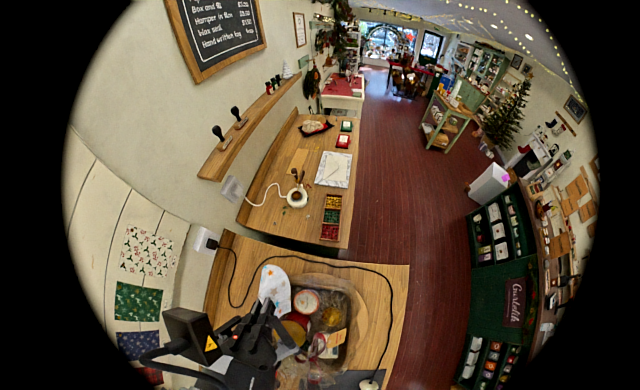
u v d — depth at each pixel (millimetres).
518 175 1474
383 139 2128
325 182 716
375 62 4599
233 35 286
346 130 924
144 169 169
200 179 363
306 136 890
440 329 768
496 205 952
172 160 252
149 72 106
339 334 221
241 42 336
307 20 757
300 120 1024
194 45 181
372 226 1441
